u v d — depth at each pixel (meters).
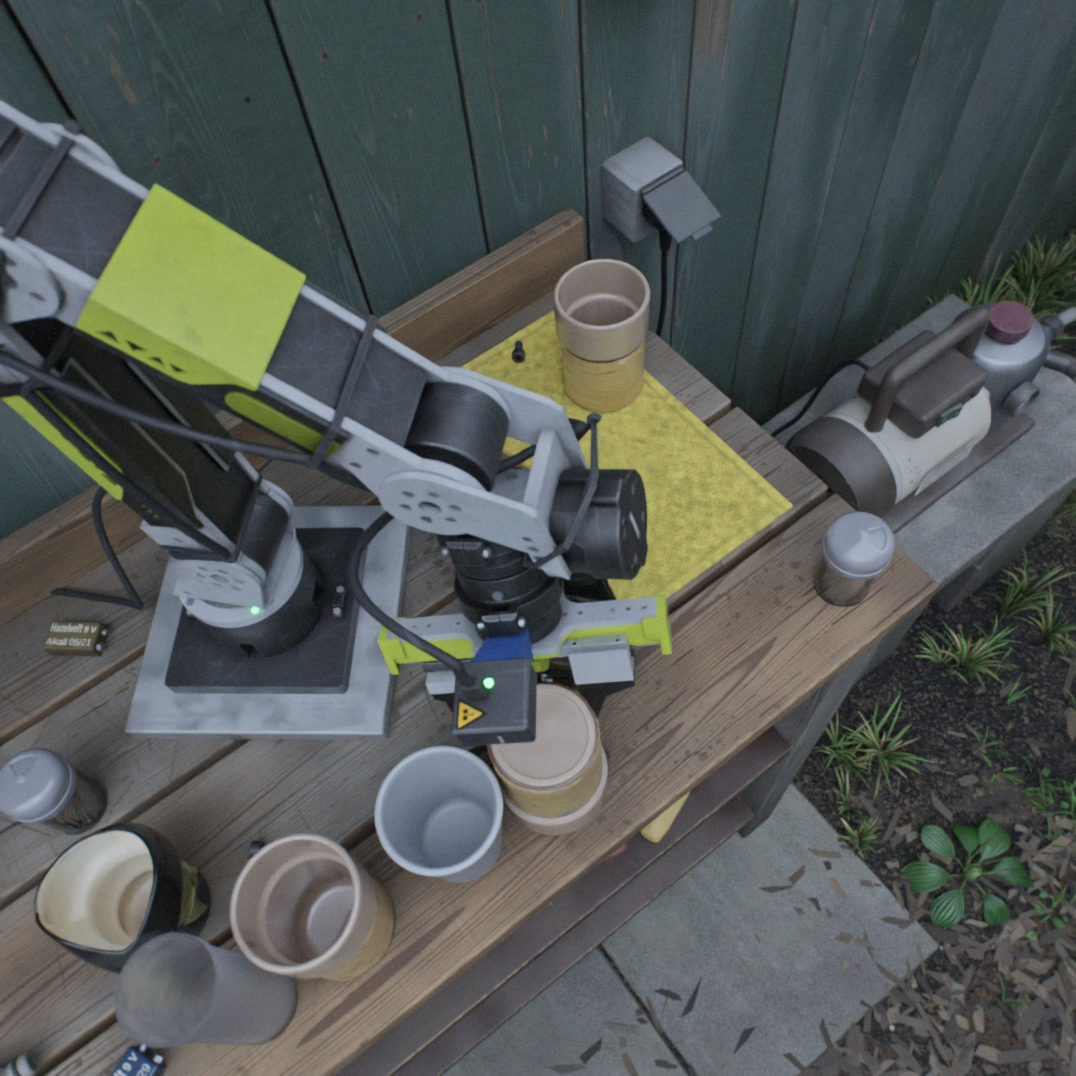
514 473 0.538
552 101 0.853
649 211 0.950
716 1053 1.328
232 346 0.407
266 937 0.576
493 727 0.492
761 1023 1.342
